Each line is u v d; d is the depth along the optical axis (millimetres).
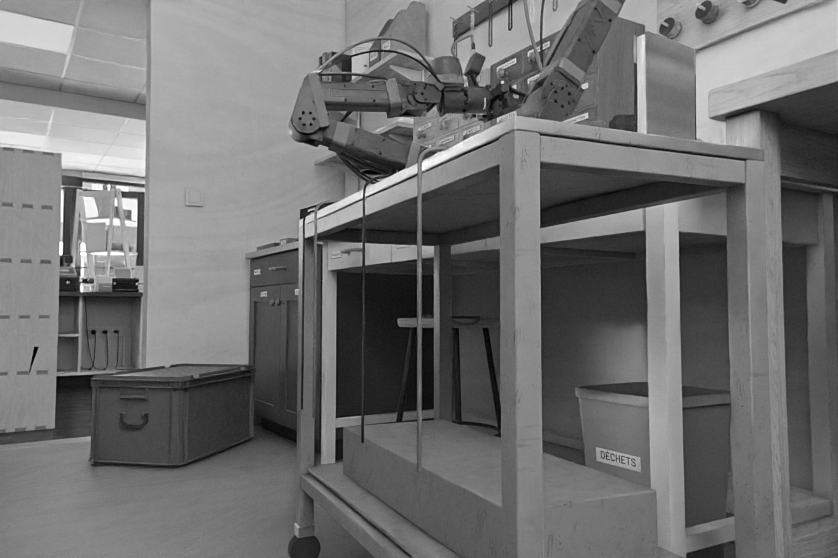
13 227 3254
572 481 993
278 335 2942
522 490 709
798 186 1379
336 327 2588
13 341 3235
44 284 3308
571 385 2164
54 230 3339
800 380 1552
